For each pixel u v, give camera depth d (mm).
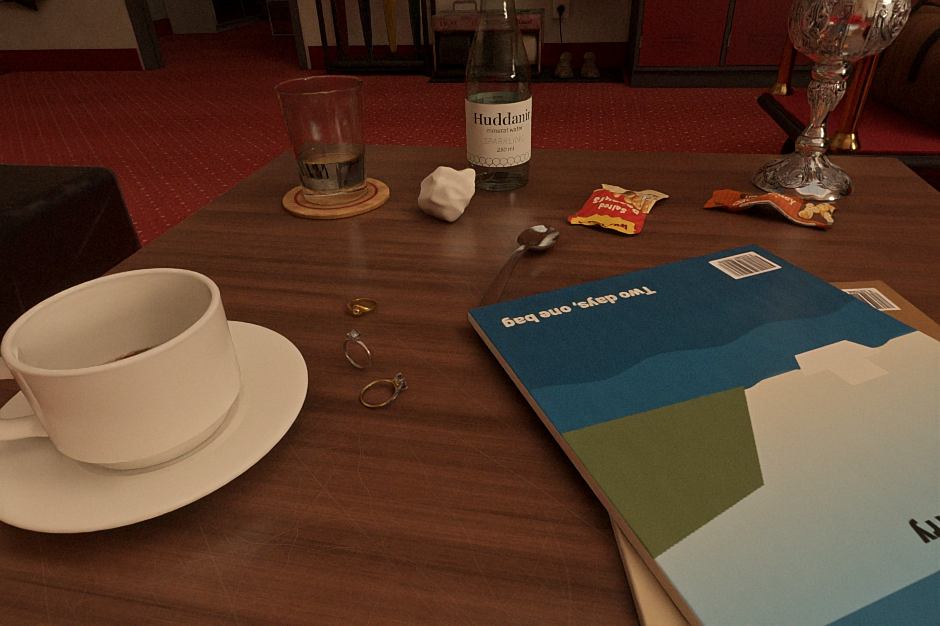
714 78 2793
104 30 3712
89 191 666
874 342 308
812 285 359
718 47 2697
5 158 2251
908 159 1218
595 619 204
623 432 260
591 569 220
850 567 202
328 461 271
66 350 281
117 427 239
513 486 254
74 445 245
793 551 208
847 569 201
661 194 521
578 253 437
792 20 468
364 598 214
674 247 440
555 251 441
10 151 2329
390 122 2492
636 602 204
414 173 600
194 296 294
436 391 310
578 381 290
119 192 709
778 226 464
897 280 388
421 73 3378
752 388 281
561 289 366
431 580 219
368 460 270
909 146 1257
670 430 260
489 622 204
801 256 421
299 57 3581
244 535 238
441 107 2681
